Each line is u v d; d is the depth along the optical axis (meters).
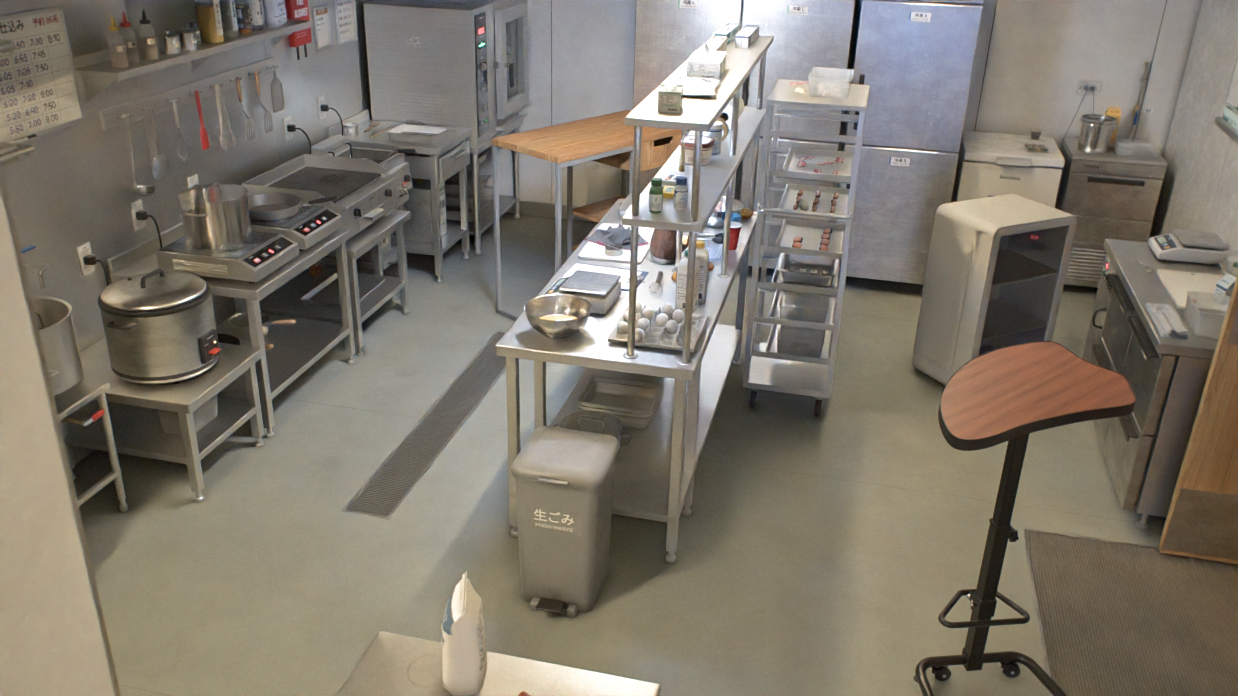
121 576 3.757
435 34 6.244
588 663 3.414
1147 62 6.202
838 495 4.348
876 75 5.834
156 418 4.375
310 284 5.736
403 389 5.093
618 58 6.948
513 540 4.008
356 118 6.376
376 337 5.621
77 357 3.767
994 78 6.459
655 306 4.030
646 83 6.151
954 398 2.826
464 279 6.404
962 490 4.407
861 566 3.917
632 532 4.074
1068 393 2.870
